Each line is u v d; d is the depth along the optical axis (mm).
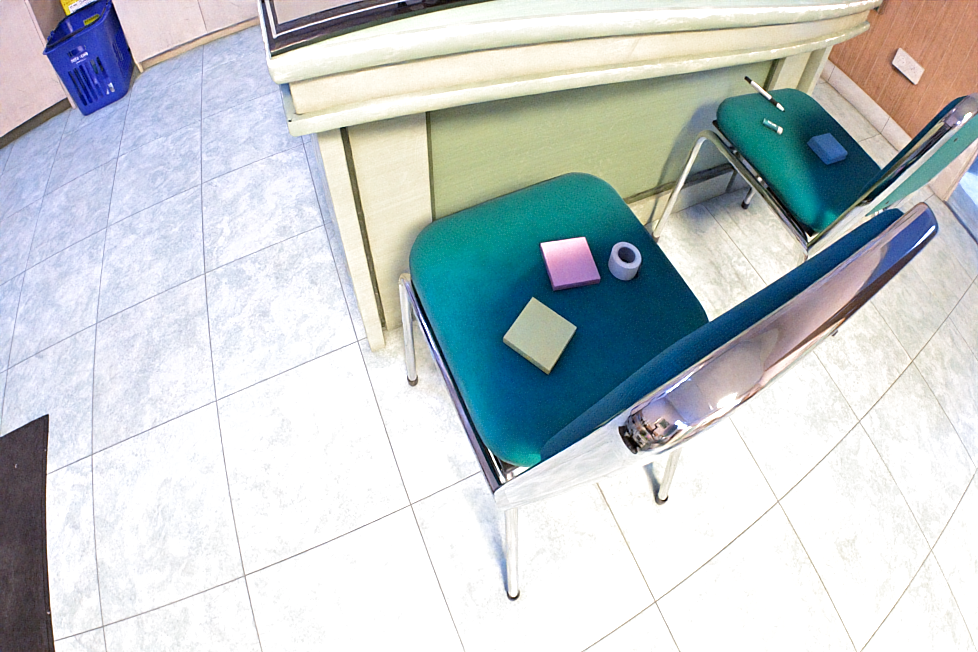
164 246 1351
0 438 973
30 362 1112
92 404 1062
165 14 1825
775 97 1049
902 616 807
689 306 698
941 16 1343
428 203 965
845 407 1108
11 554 817
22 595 773
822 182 877
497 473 629
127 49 1907
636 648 836
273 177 1509
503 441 594
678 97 1109
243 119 1692
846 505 968
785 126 974
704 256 1370
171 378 1115
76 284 1269
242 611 847
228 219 1409
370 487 1003
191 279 1285
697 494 1001
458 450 1053
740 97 1034
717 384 221
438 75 620
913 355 1198
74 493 932
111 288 1262
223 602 852
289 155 1569
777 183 908
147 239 1367
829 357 1192
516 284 704
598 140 1100
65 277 1283
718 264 1356
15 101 1610
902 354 1200
